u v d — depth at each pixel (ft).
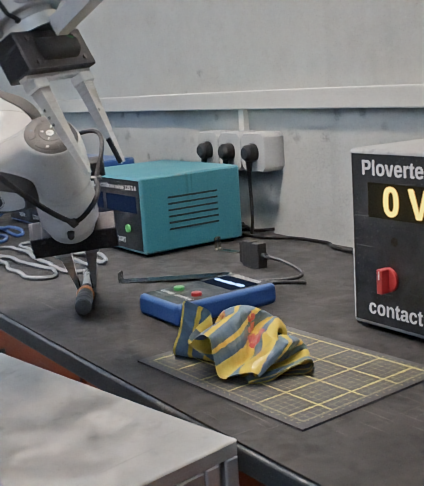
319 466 2.394
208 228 5.689
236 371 3.060
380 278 3.434
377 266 3.531
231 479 2.420
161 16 6.892
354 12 5.053
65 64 3.072
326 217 5.592
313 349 3.405
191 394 3.028
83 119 8.435
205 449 2.363
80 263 5.381
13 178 3.650
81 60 3.173
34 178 3.664
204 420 2.786
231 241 5.825
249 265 5.002
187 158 6.917
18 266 5.482
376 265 3.535
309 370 3.131
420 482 2.249
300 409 2.801
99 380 3.393
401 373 3.061
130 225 5.551
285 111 5.764
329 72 5.331
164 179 5.448
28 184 3.668
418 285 3.351
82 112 8.280
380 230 3.481
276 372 3.091
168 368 3.300
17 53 2.890
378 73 4.976
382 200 3.439
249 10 5.907
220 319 3.373
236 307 3.297
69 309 4.319
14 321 4.195
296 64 5.585
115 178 5.624
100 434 2.514
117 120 7.830
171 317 3.882
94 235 4.148
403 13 4.730
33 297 4.623
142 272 5.057
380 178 3.431
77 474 2.256
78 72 3.192
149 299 4.043
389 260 3.466
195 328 3.295
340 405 2.809
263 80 5.909
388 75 4.912
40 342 3.893
